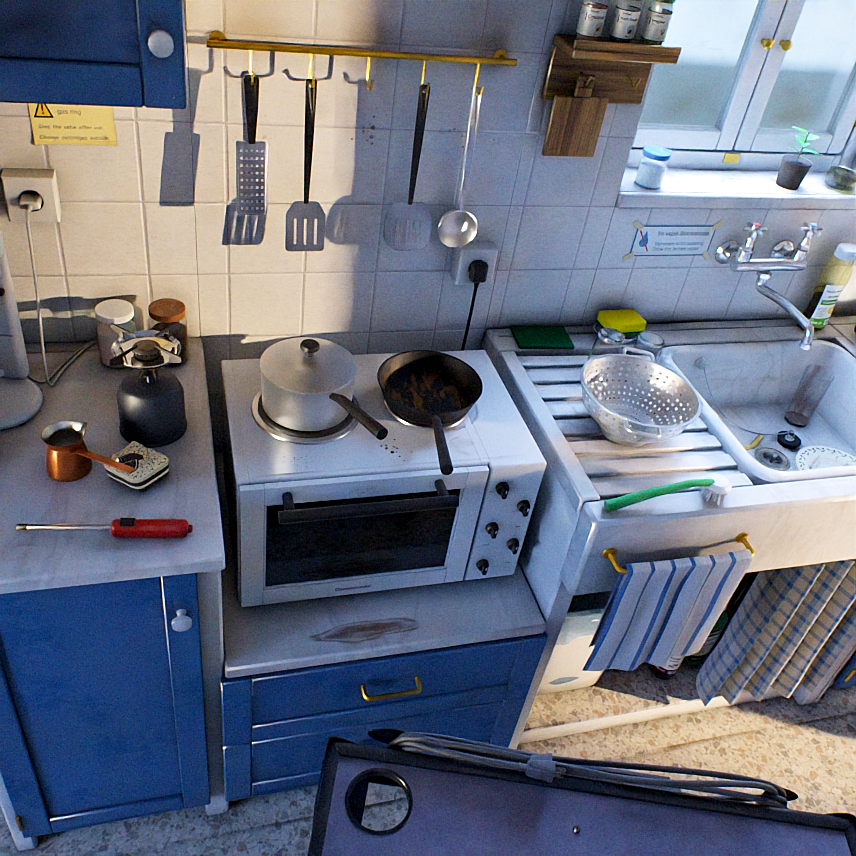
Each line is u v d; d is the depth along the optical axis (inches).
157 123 56.63
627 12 57.34
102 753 61.48
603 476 61.98
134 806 66.71
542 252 71.28
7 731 56.59
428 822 32.58
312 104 56.40
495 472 59.61
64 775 62.03
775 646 79.53
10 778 60.08
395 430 61.06
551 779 33.93
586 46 56.91
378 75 58.34
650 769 35.09
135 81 42.90
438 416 60.30
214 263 64.22
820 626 78.01
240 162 57.36
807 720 87.92
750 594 75.50
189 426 59.38
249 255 64.54
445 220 65.63
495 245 69.63
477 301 72.81
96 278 62.57
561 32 59.69
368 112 59.82
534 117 63.28
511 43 59.28
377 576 63.79
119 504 52.72
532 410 66.23
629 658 64.71
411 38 57.32
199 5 52.76
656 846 33.01
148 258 62.61
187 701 59.61
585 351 74.89
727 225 74.47
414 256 68.33
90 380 62.00
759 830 34.08
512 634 65.15
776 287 80.77
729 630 78.49
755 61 71.20
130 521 50.17
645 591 60.16
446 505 56.81
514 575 69.12
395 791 76.20
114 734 60.36
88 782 63.41
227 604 63.14
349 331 71.40
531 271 72.24
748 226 75.15
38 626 51.30
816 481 63.67
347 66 57.42
